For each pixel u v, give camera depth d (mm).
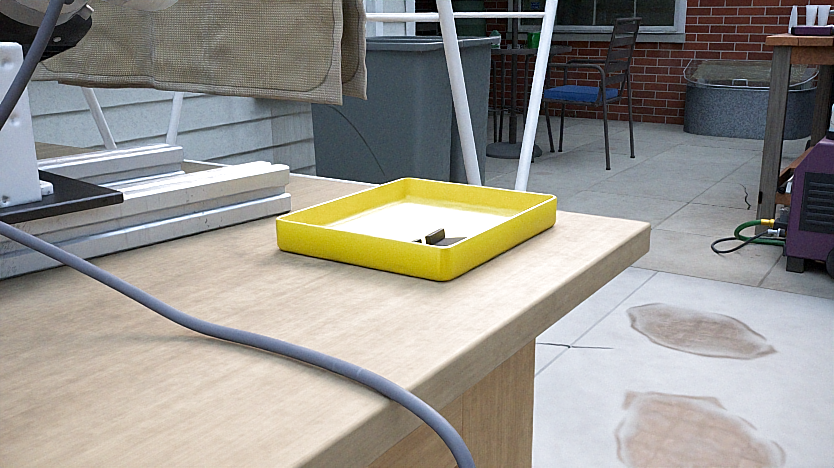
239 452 246
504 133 6595
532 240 464
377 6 3679
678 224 3834
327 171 2848
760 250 3420
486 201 517
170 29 867
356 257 418
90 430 260
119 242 445
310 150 3473
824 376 2265
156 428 261
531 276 402
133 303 371
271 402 277
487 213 508
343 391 284
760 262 3262
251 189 505
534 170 5114
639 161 5371
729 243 3524
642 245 490
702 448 1906
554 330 2603
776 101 3474
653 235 3657
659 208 4136
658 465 1834
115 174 572
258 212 512
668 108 6982
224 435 256
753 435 1960
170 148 596
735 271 3156
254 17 802
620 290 2960
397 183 539
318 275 407
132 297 339
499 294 378
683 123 6942
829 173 2983
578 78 7355
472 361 324
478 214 506
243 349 320
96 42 944
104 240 439
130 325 345
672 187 4604
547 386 2222
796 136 6146
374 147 2710
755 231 3640
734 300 2849
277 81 808
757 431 1979
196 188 476
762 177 3573
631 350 2448
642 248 491
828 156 2972
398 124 2644
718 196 4380
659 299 2866
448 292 381
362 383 286
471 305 364
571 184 4707
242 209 503
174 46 868
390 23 3833
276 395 282
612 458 1867
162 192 460
